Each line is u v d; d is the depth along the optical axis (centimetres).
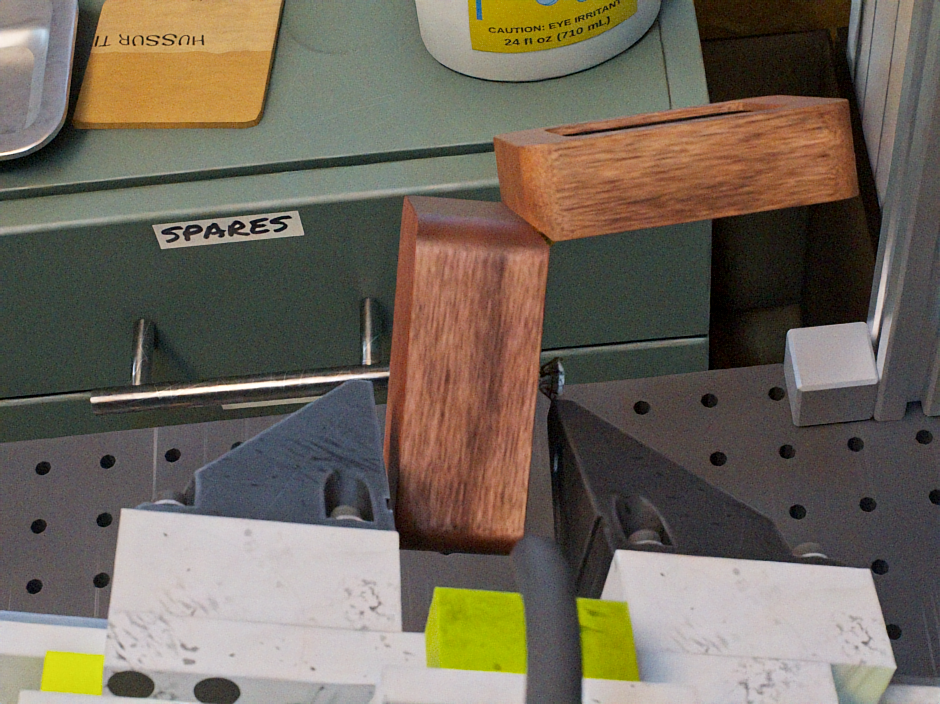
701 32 138.2
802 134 31.5
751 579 28.3
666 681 26.3
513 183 33.5
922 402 66.7
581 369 83.8
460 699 24.1
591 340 81.8
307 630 25.8
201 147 74.4
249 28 77.2
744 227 155.7
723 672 26.6
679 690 24.9
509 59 73.3
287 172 73.7
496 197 73.1
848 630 27.8
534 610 16.6
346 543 27.4
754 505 65.5
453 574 65.1
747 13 136.6
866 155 130.2
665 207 31.5
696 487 31.4
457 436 31.8
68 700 24.3
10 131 75.5
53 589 66.3
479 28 72.1
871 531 64.4
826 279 146.9
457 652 24.7
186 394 76.4
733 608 27.7
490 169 72.7
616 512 30.1
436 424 31.7
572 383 84.7
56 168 74.5
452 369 31.6
